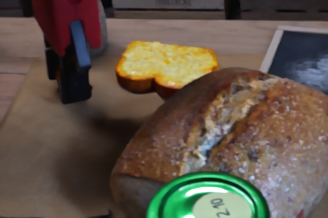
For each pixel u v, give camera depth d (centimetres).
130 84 76.3
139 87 76.2
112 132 71.0
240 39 83.8
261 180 52.0
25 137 71.7
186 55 78.5
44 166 67.5
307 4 209.3
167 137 55.5
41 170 67.0
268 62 77.5
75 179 65.4
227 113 55.4
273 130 54.0
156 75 76.0
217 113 55.6
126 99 75.6
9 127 73.4
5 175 66.9
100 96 76.6
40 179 65.9
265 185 51.9
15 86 79.9
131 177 55.8
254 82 58.5
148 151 55.6
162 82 74.7
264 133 53.7
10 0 229.3
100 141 69.9
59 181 65.4
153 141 55.9
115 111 74.0
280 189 52.3
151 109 73.6
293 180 53.0
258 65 78.7
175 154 54.2
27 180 65.9
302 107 56.7
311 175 54.4
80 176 65.7
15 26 92.1
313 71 75.8
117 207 61.9
